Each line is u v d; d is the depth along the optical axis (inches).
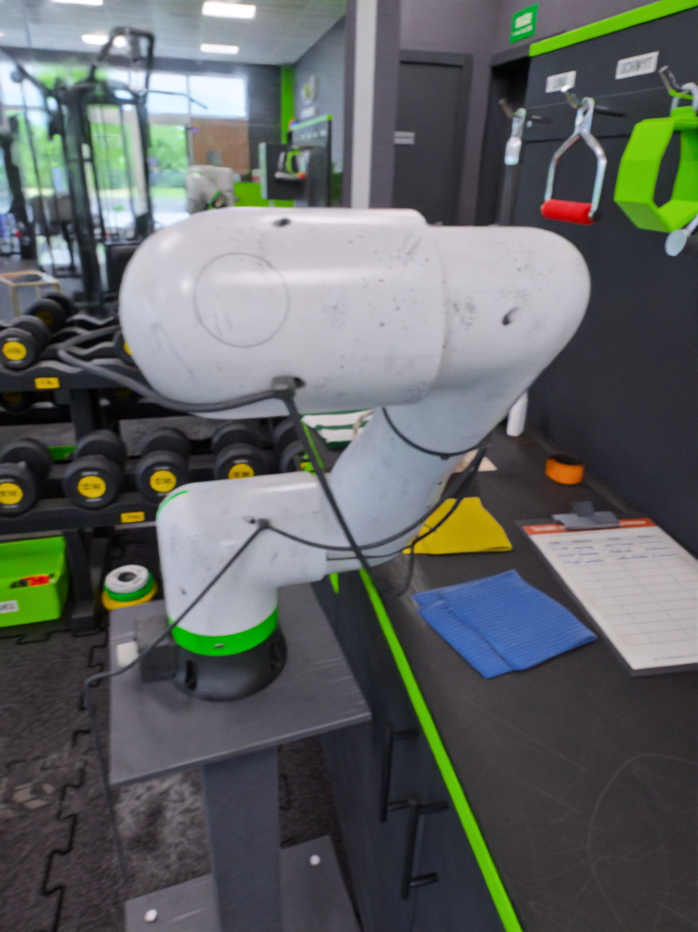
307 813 58.26
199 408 13.53
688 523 35.46
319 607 35.69
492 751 22.73
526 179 49.96
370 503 24.48
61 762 62.37
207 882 51.90
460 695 25.10
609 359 41.34
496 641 27.63
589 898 18.22
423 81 156.80
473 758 22.43
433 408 18.04
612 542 35.63
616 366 40.68
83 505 74.24
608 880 18.70
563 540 35.67
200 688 29.03
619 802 21.03
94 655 75.91
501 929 21.13
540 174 47.90
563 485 42.28
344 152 85.69
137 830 56.29
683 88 29.49
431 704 24.63
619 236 39.46
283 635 32.11
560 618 29.29
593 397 43.36
